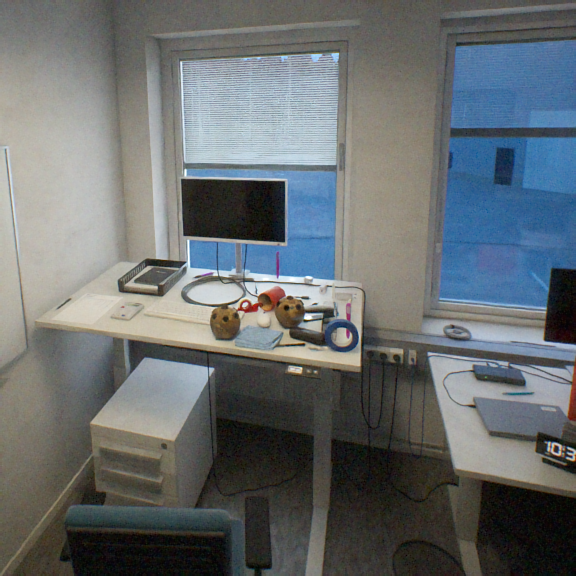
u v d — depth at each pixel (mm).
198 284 2477
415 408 2673
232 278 2515
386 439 2758
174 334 1958
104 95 2722
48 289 2288
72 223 2461
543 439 1671
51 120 2269
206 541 1157
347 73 2721
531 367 2245
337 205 2821
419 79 2350
